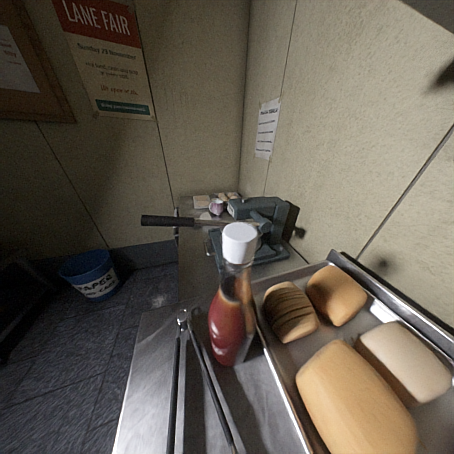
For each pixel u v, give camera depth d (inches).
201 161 41.38
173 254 55.72
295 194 23.79
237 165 45.48
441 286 10.63
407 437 5.33
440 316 10.85
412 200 11.45
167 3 25.70
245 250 4.35
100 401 27.04
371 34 12.47
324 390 6.38
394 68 11.44
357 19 13.24
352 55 13.95
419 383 6.96
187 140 37.58
